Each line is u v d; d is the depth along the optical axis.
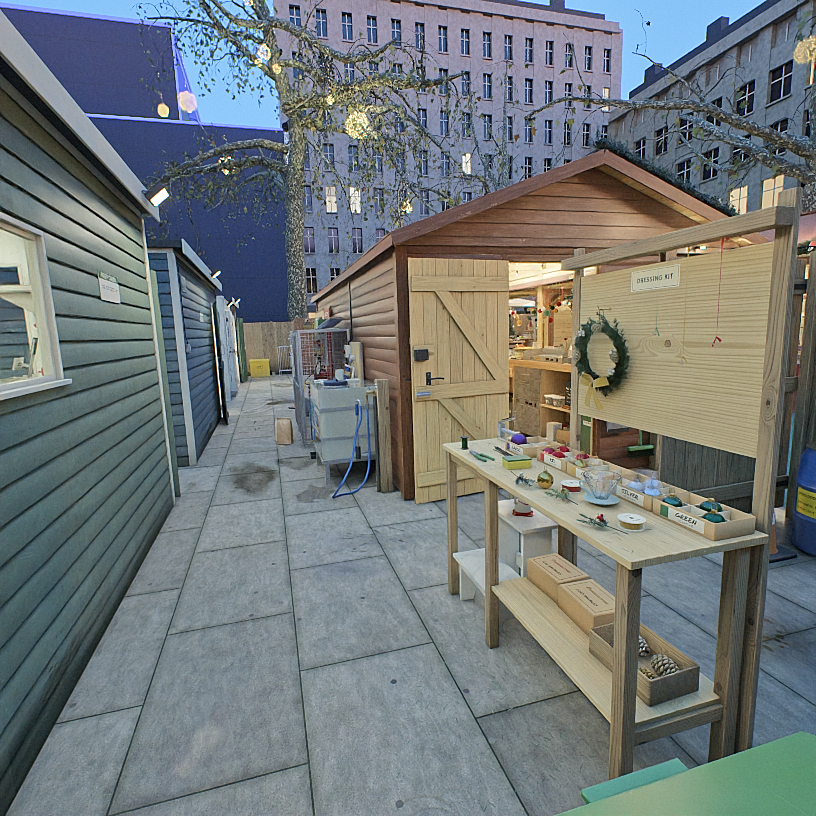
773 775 0.527
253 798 1.454
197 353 6.110
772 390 1.250
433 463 3.842
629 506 1.523
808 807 0.473
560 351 5.452
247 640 2.212
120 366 2.886
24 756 1.552
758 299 1.273
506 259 3.910
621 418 1.806
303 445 6.067
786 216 1.163
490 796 1.434
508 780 1.482
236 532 3.440
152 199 3.287
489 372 3.940
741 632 1.354
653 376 1.640
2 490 1.562
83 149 2.464
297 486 4.434
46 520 1.823
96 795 1.482
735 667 1.368
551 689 1.846
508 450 2.253
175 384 5.125
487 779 1.488
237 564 2.955
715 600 2.392
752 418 1.313
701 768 0.555
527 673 1.936
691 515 1.321
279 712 1.782
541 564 2.026
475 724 1.696
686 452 3.044
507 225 3.855
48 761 1.609
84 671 2.043
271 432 6.957
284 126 17.596
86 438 2.273
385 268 4.054
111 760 1.604
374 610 2.413
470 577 2.324
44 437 1.861
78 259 2.350
